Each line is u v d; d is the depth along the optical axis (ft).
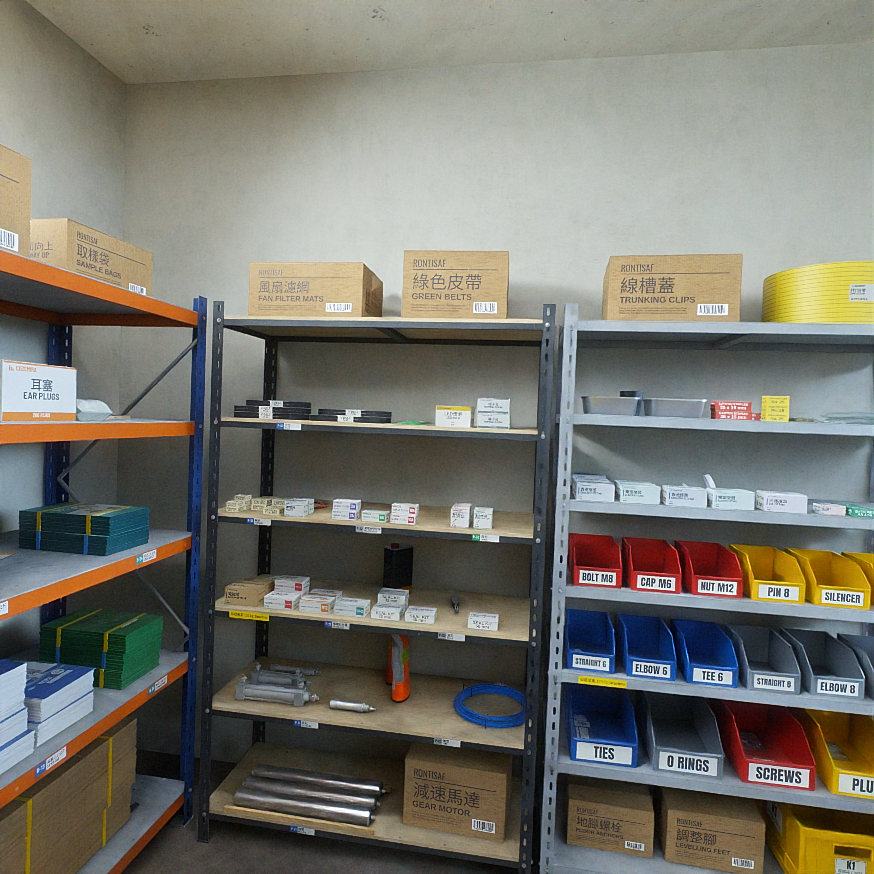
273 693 7.011
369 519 6.638
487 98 7.725
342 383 8.121
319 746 8.280
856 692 5.848
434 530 6.423
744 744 6.671
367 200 8.013
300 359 8.212
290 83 8.156
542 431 6.215
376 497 8.075
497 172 7.723
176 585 8.587
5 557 5.724
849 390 7.098
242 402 8.365
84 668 5.835
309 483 8.227
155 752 8.676
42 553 5.943
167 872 6.459
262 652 8.342
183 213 8.453
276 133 8.203
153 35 7.398
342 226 8.077
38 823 5.330
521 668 7.801
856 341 6.763
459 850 6.449
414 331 7.188
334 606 6.968
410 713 6.897
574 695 7.402
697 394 7.378
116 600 8.750
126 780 6.496
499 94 7.699
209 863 6.610
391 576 7.396
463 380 7.850
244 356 8.346
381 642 8.105
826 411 7.144
